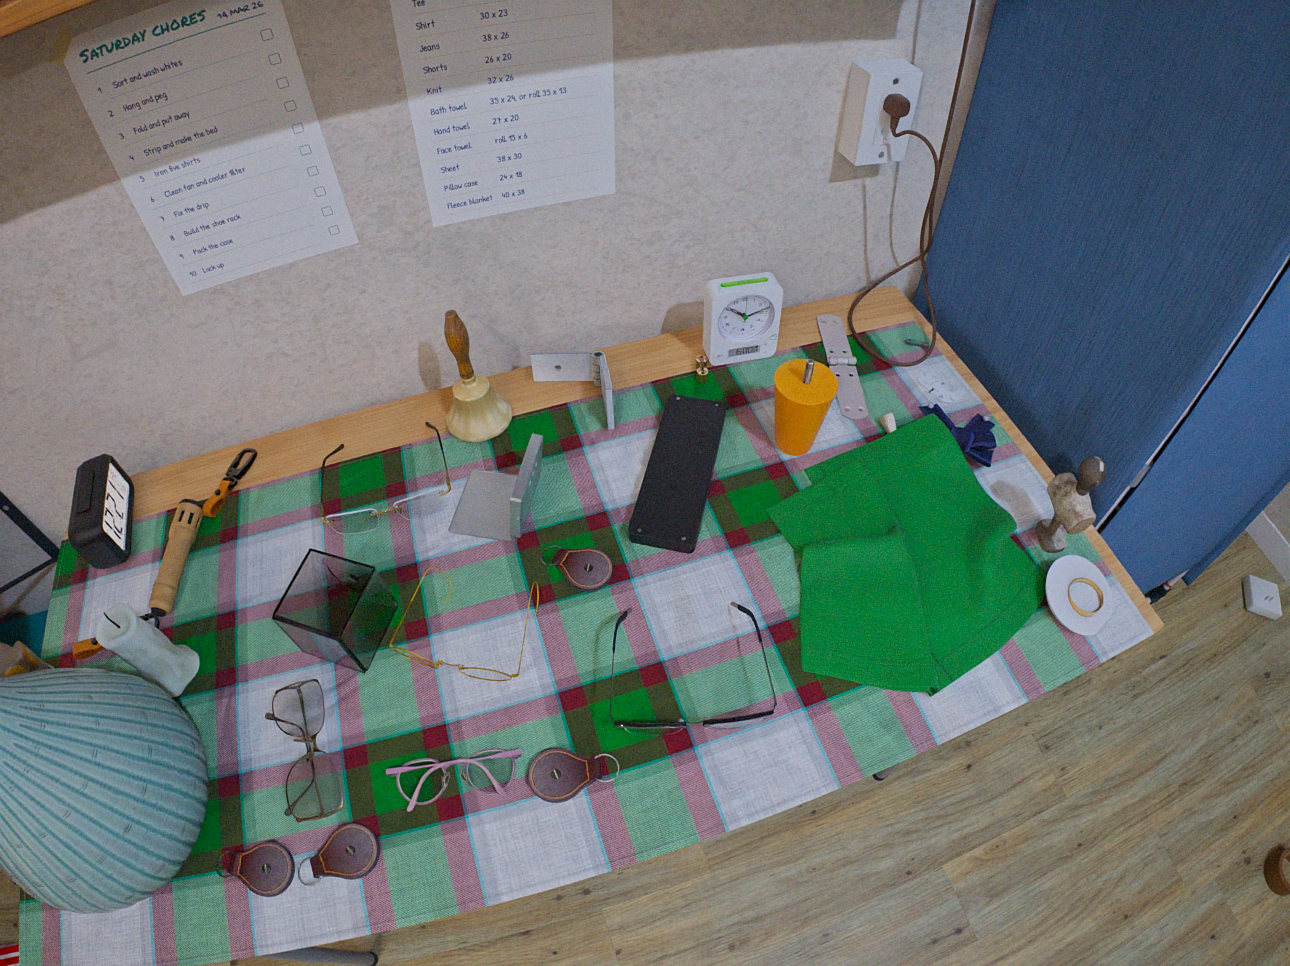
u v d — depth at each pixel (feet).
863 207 2.991
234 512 2.525
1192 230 1.853
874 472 2.570
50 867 1.281
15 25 1.021
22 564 2.886
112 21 1.544
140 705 1.620
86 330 2.208
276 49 1.798
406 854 1.771
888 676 2.067
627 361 2.984
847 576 2.283
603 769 1.931
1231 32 1.477
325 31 1.814
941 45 2.453
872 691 2.050
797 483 2.557
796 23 2.248
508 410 2.782
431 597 2.294
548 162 2.399
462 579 2.336
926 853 3.789
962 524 2.411
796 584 2.296
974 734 4.242
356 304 2.574
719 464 2.621
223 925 1.610
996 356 3.011
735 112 2.464
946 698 2.020
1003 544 2.343
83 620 2.216
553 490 2.564
